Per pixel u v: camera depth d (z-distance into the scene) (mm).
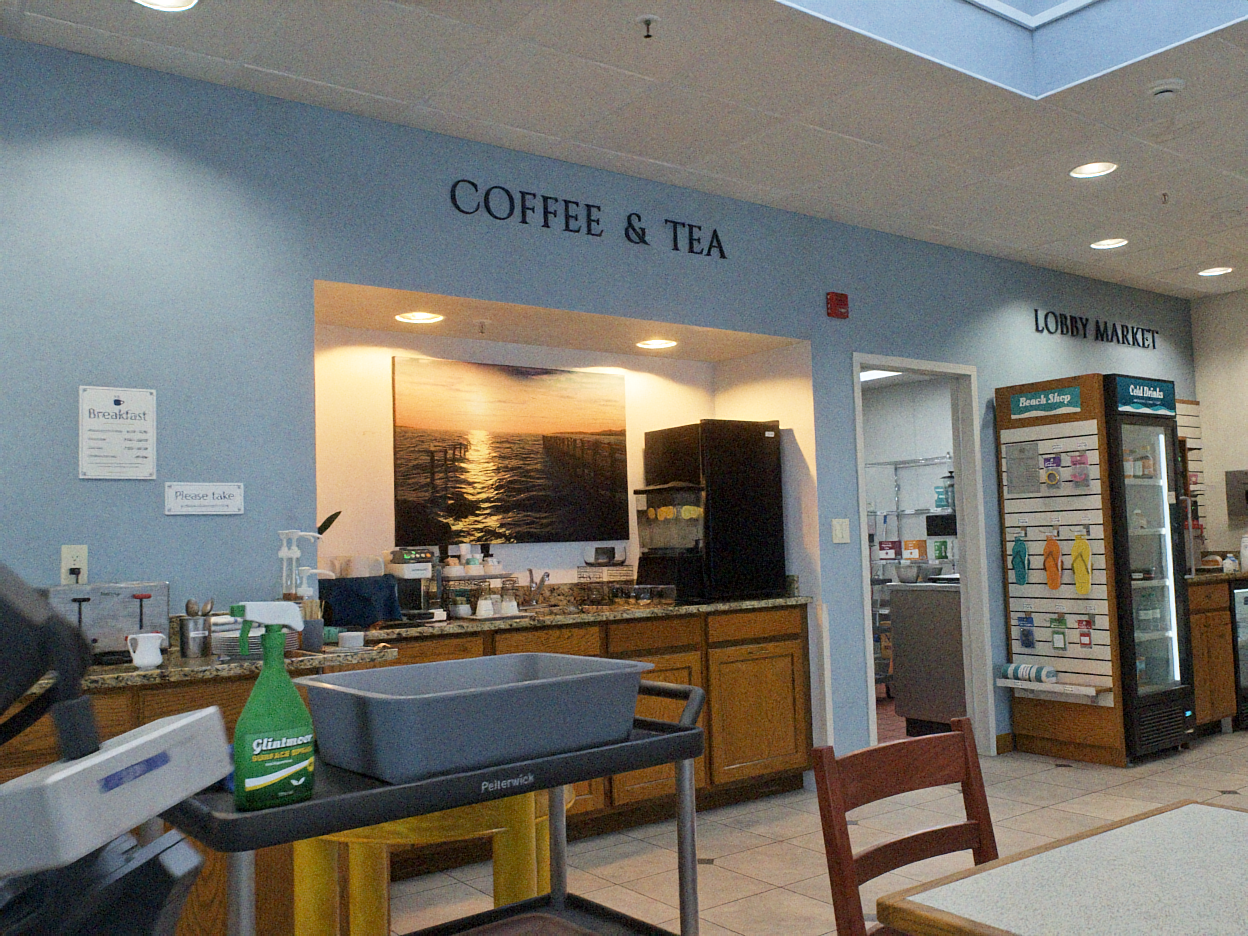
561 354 5119
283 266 3624
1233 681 6113
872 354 5373
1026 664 5760
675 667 4593
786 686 4975
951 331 5791
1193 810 1694
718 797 4805
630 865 3986
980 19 3676
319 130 3735
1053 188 4882
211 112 3517
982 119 4042
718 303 4794
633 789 4416
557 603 4969
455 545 4712
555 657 1958
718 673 4734
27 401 3139
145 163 3383
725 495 4971
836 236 5295
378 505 4512
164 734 353
